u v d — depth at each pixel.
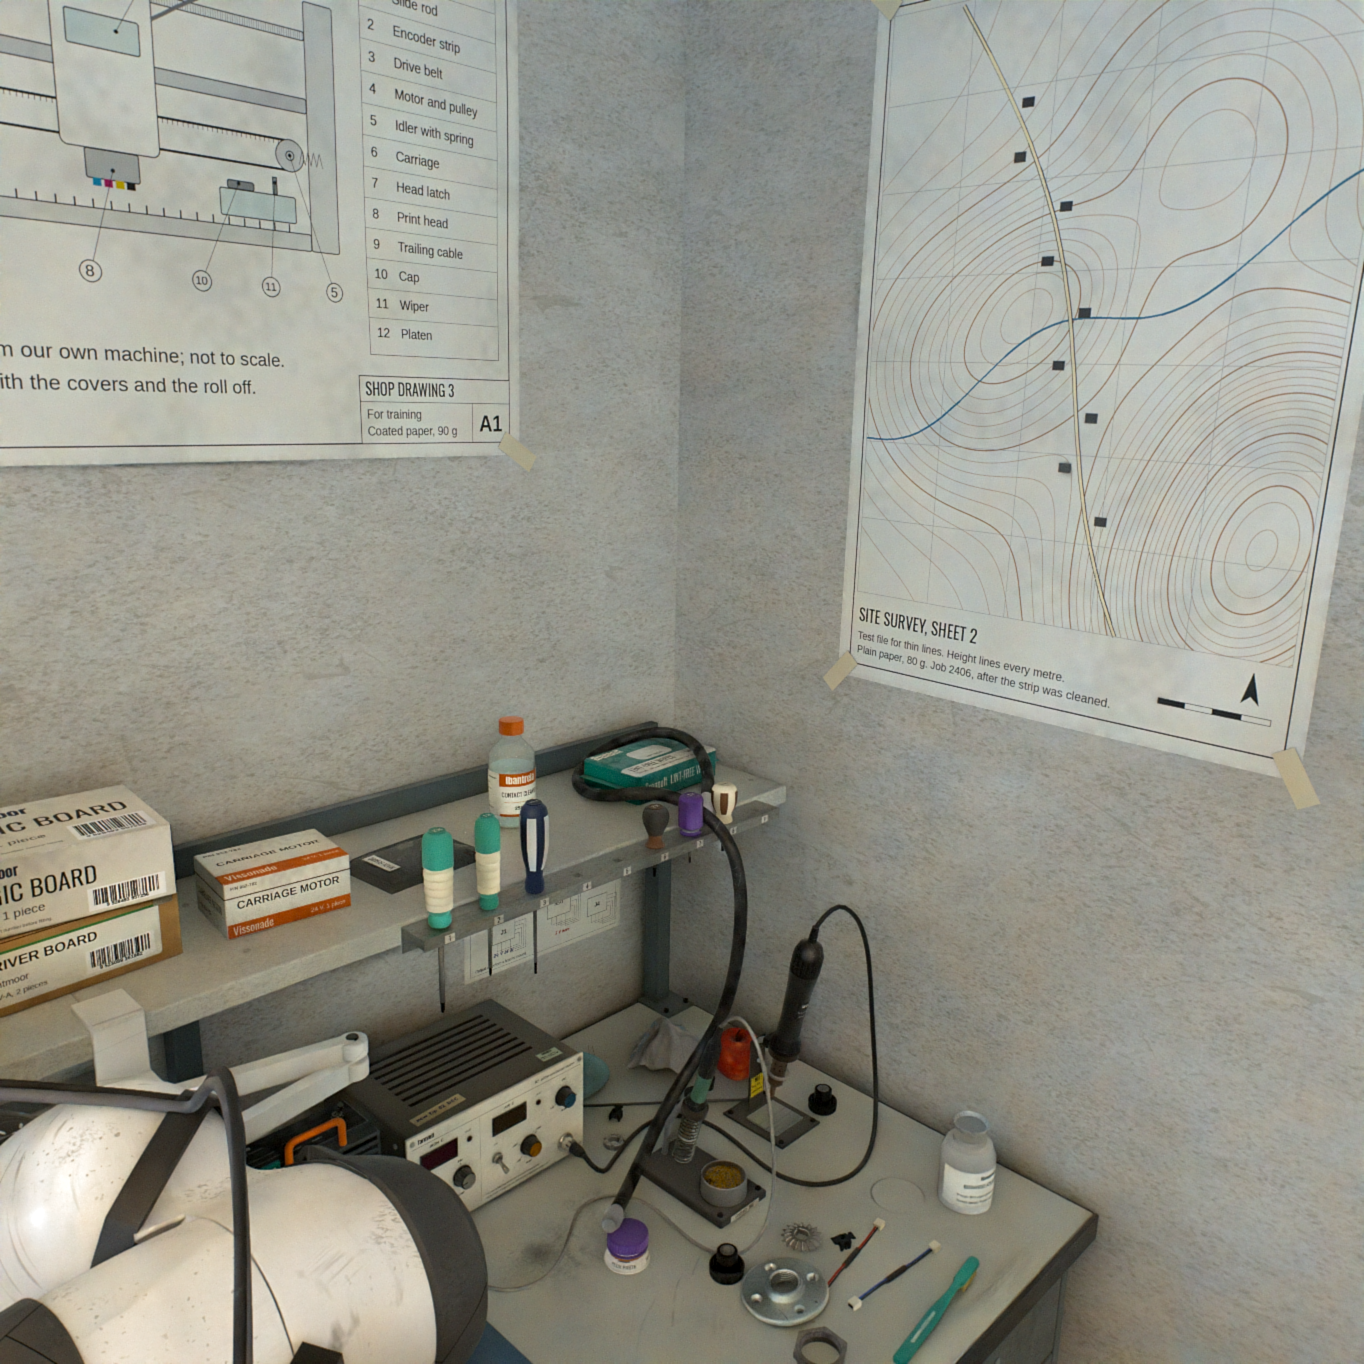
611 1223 1.294
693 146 1.634
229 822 1.338
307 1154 0.538
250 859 1.194
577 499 1.624
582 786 1.560
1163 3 1.173
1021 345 1.334
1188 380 1.212
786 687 1.673
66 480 1.147
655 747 1.639
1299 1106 1.257
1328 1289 1.267
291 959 1.114
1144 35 1.190
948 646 1.468
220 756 1.316
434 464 1.447
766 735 1.716
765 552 1.660
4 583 1.125
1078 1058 1.437
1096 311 1.268
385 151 1.320
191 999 1.043
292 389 1.290
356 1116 1.273
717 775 1.665
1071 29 1.241
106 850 1.039
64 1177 0.480
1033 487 1.352
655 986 1.847
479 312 1.449
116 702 1.222
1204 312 1.191
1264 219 1.140
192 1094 0.515
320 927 1.180
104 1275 0.430
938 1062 1.590
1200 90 1.162
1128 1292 1.441
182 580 1.248
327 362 1.314
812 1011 1.740
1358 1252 1.238
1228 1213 1.333
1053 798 1.404
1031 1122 1.500
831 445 1.550
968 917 1.518
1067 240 1.279
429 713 1.511
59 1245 0.471
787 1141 1.520
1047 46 1.262
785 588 1.645
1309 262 1.118
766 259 1.576
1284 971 1.245
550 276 1.521
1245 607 1.209
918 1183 1.451
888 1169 1.476
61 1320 0.407
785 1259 1.307
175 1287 0.424
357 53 1.274
